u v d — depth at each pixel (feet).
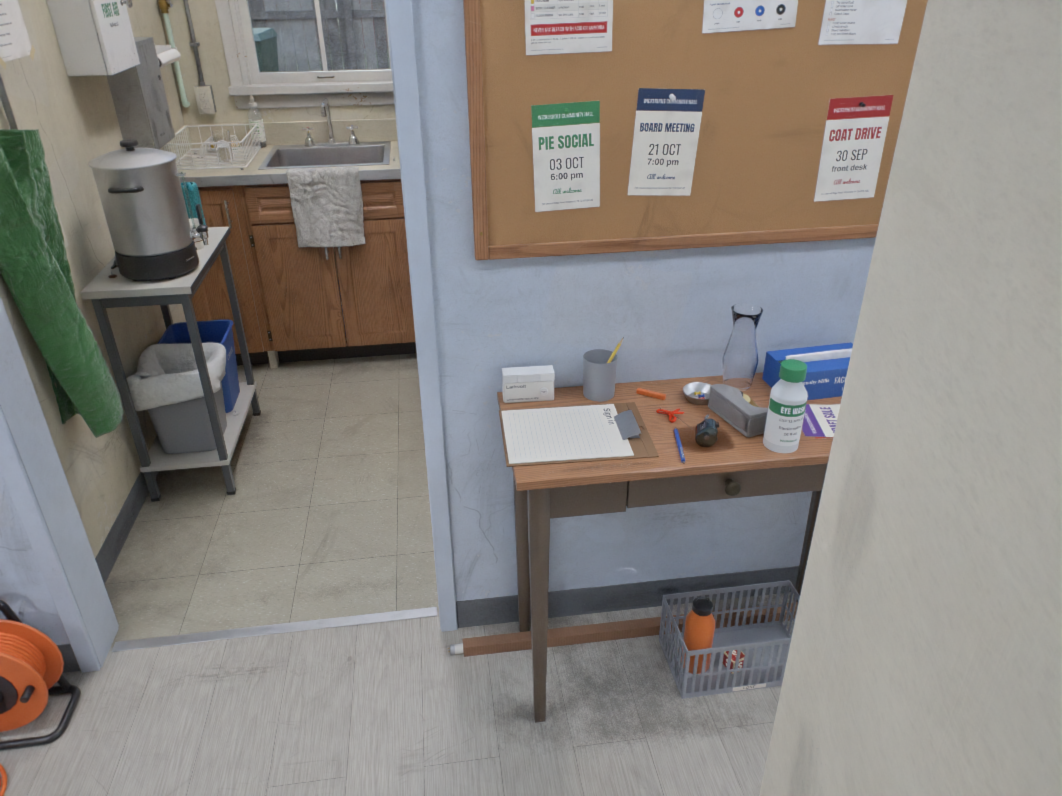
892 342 1.274
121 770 6.141
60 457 7.263
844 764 1.430
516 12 4.901
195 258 8.299
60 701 6.718
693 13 5.043
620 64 5.130
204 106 11.707
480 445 6.450
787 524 7.324
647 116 5.310
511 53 5.009
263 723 6.491
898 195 1.277
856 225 5.902
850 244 6.028
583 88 5.170
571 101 5.199
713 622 6.641
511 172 5.369
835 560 1.527
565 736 6.346
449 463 6.493
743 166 5.570
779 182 5.664
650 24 5.039
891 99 5.484
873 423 1.346
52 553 6.344
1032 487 0.848
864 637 1.349
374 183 10.849
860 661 1.365
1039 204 0.859
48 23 7.730
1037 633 0.829
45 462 6.296
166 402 8.653
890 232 1.305
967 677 0.978
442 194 5.423
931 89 1.165
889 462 1.265
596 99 5.215
